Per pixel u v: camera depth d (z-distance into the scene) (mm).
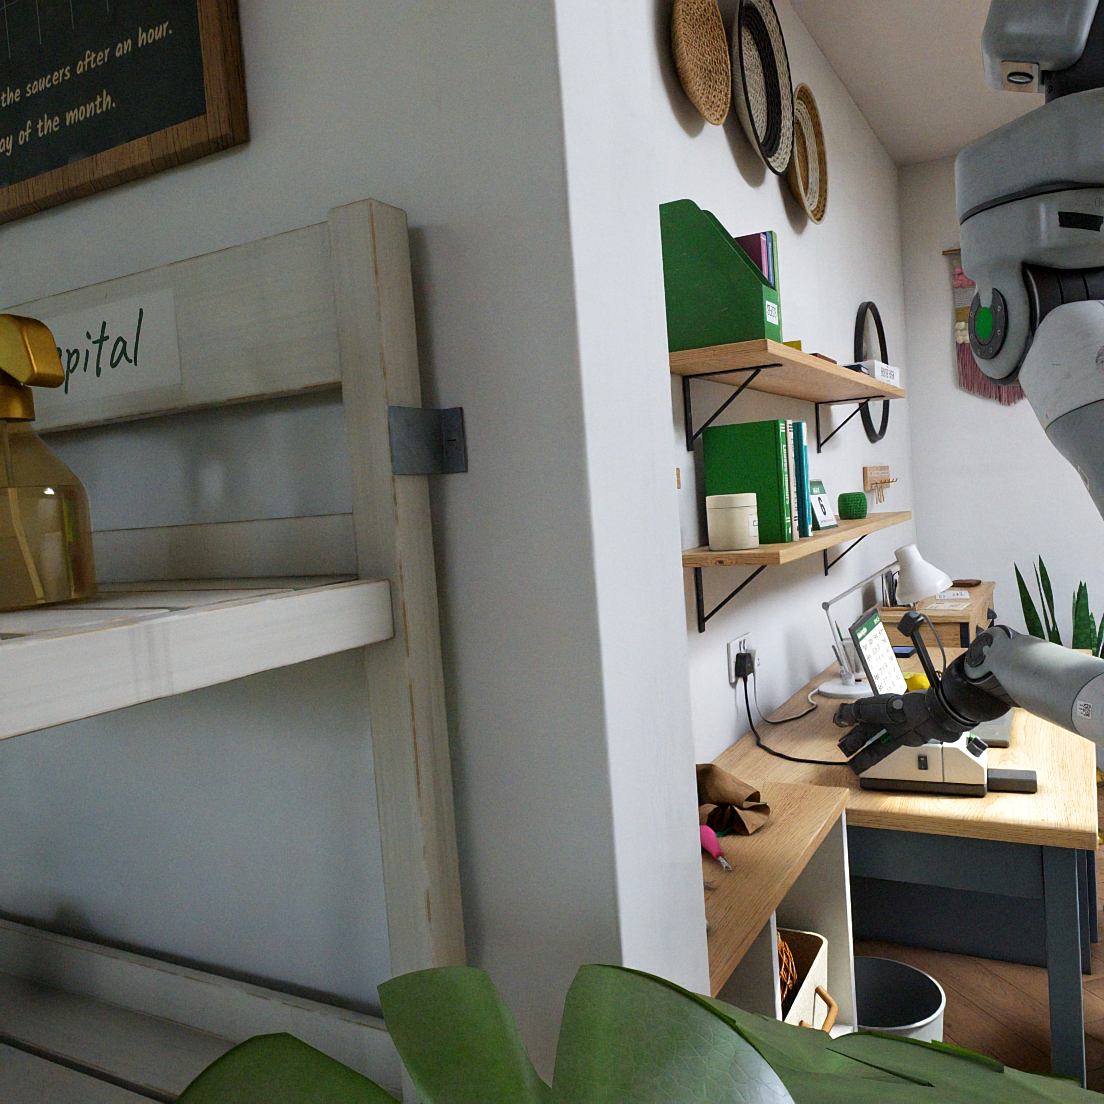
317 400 646
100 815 801
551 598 570
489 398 580
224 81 636
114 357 687
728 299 1660
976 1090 395
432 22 576
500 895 607
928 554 4281
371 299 550
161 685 420
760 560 1637
